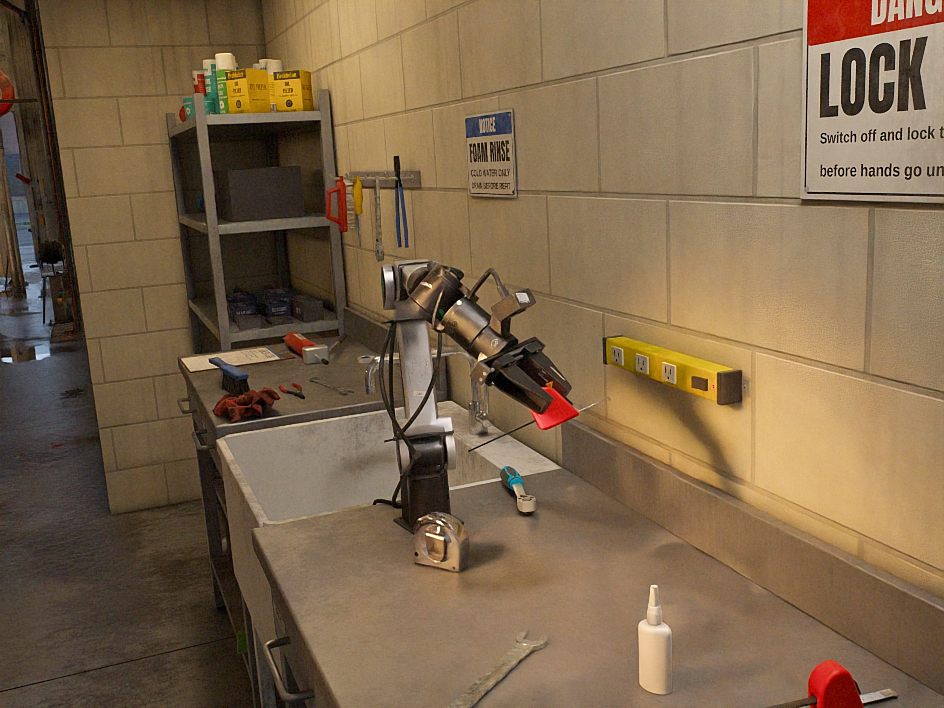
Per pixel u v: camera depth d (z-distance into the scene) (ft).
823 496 3.927
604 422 5.600
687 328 4.683
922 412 3.390
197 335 13.643
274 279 14.138
